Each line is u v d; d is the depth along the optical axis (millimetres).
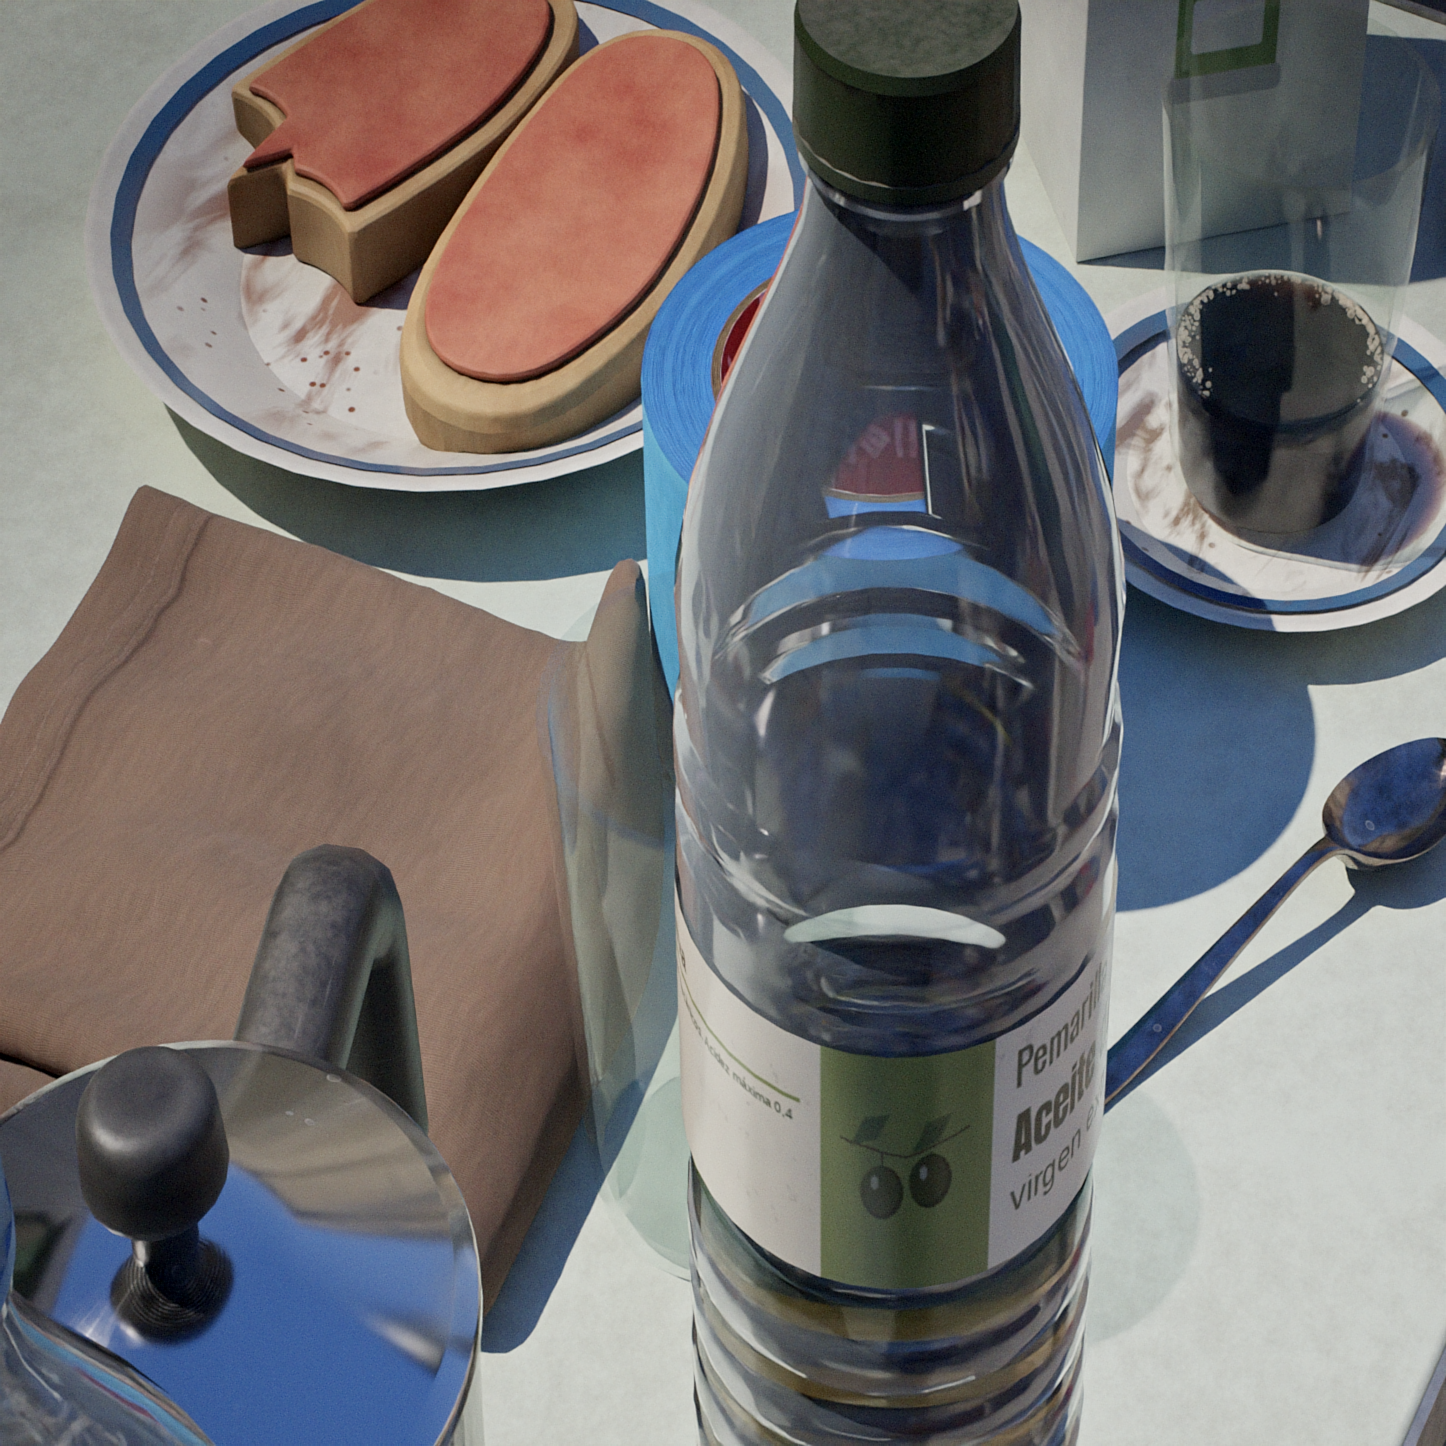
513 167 940
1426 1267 743
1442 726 847
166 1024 745
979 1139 552
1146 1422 717
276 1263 494
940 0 482
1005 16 480
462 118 954
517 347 889
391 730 820
